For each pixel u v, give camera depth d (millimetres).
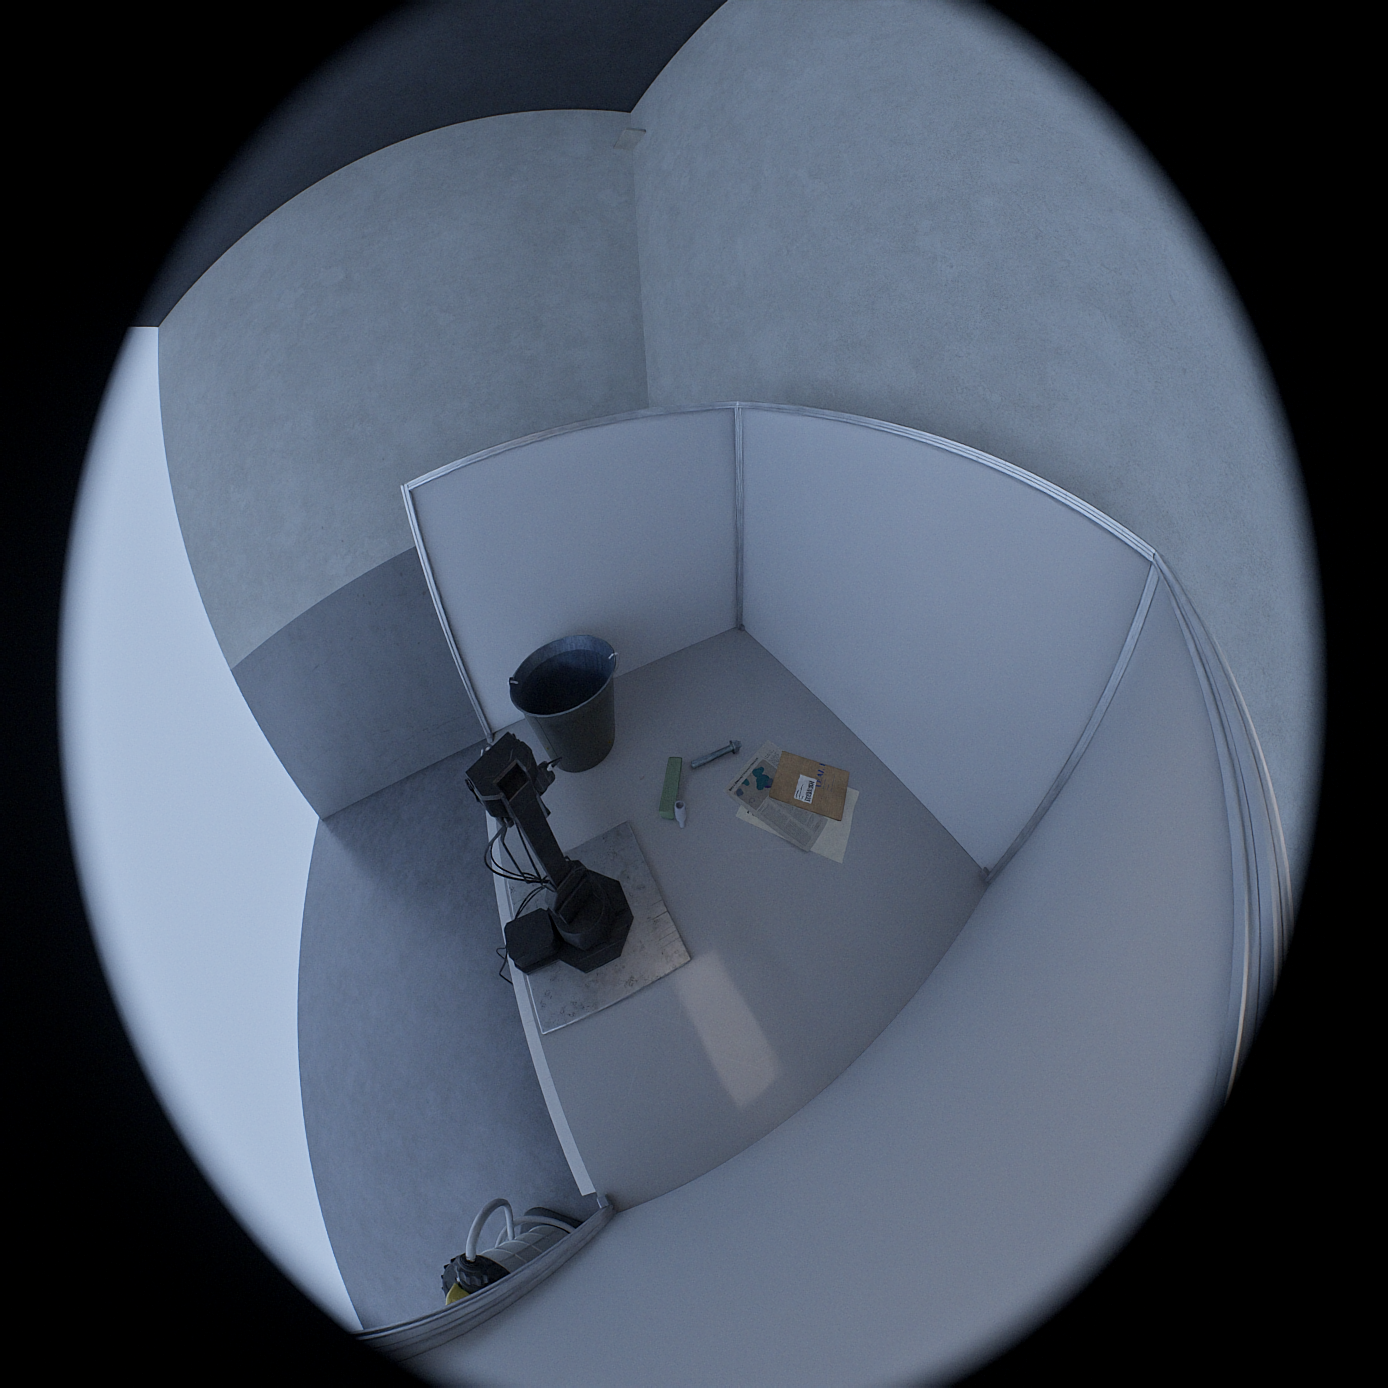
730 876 814
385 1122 667
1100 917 114
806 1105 442
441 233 894
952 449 532
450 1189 559
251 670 1173
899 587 791
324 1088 619
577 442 920
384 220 647
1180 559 218
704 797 977
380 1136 602
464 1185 598
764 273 920
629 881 806
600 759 1073
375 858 1697
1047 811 498
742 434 1133
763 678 1306
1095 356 255
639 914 749
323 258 532
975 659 644
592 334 1639
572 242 1285
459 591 930
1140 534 302
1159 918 52
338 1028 899
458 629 976
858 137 375
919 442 609
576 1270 122
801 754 1054
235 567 908
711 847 871
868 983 597
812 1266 64
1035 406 437
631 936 713
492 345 1399
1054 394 383
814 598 1091
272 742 1407
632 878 812
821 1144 237
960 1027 228
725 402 1049
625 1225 242
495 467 835
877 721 983
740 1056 534
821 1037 539
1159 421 175
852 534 875
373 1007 1063
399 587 1700
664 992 635
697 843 882
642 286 1586
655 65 502
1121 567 294
